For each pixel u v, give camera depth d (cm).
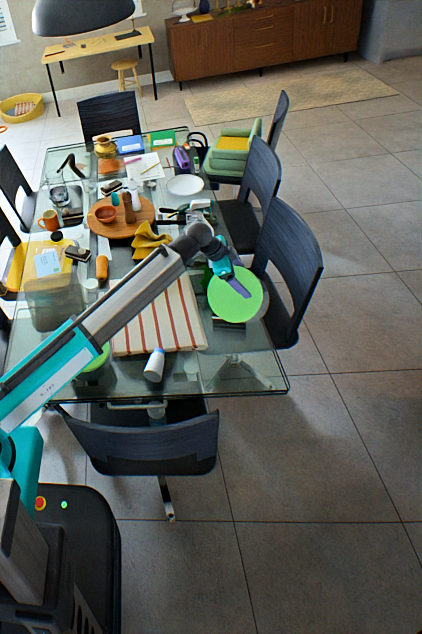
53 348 114.6
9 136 529.3
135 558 166.4
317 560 153.8
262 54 488.2
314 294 246.4
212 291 144.0
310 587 148.4
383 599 140.8
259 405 203.1
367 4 466.9
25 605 90.0
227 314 137.3
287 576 152.2
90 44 515.7
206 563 160.4
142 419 165.9
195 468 148.0
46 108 577.6
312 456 181.0
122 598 157.6
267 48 484.1
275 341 179.8
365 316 227.9
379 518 159.3
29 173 441.4
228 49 489.1
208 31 481.0
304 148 367.8
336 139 367.9
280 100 278.8
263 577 153.5
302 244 175.4
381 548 152.2
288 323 185.3
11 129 545.8
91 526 156.3
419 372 198.5
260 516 168.3
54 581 91.8
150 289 119.4
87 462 199.7
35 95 578.2
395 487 165.8
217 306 140.7
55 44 552.1
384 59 469.2
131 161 271.4
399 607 137.7
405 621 133.8
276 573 153.6
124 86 526.9
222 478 182.0
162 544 168.1
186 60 500.6
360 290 241.5
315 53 481.6
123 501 183.3
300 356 218.2
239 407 204.5
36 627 94.0
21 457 116.0
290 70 503.9
